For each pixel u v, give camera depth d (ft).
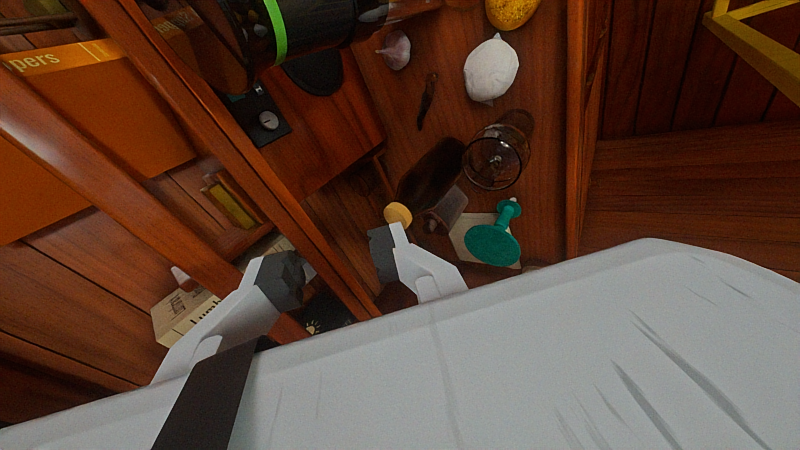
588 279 0.175
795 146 2.239
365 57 1.597
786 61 1.209
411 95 1.597
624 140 3.308
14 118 0.556
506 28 1.054
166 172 1.285
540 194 1.559
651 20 2.611
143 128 0.953
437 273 0.230
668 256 0.180
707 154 2.559
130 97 0.853
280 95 1.289
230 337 0.233
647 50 2.763
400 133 1.860
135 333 1.244
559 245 1.739
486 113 1.409
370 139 1.805
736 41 1.659
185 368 0.188
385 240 0.288
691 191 2.271
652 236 2.063
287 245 1.329
